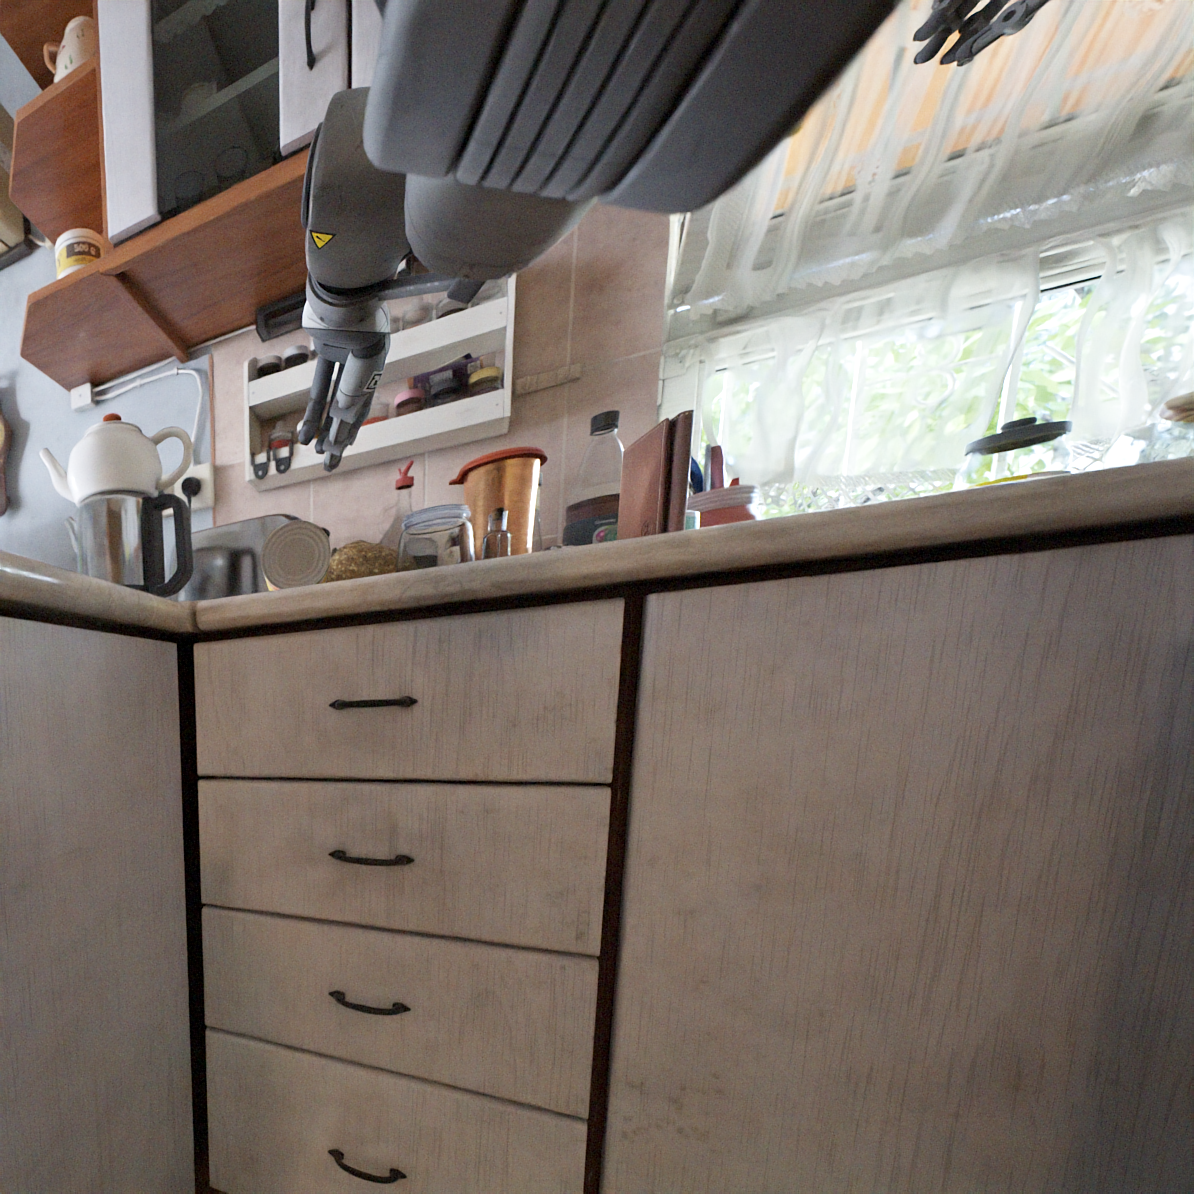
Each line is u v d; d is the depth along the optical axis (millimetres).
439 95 143
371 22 763
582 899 563
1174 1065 406
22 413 1497
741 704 489
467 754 594
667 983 539
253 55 966
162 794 696
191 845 824
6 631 457
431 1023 648
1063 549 399
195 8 900
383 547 777
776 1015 505
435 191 205
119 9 920
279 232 960
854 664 454
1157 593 384
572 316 948
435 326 978
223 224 938
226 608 672
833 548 437
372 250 409
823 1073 495
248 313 1156
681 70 126
